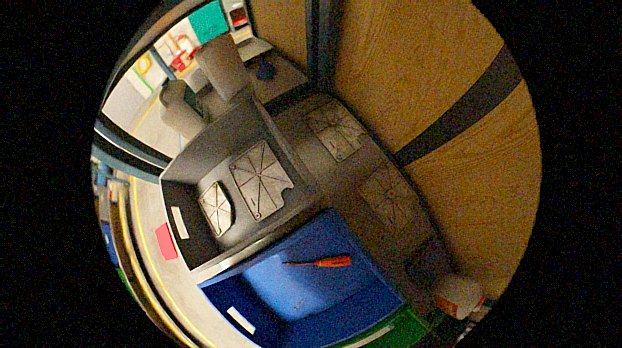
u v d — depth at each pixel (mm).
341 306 262
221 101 518
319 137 445
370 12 164
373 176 410
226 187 385
